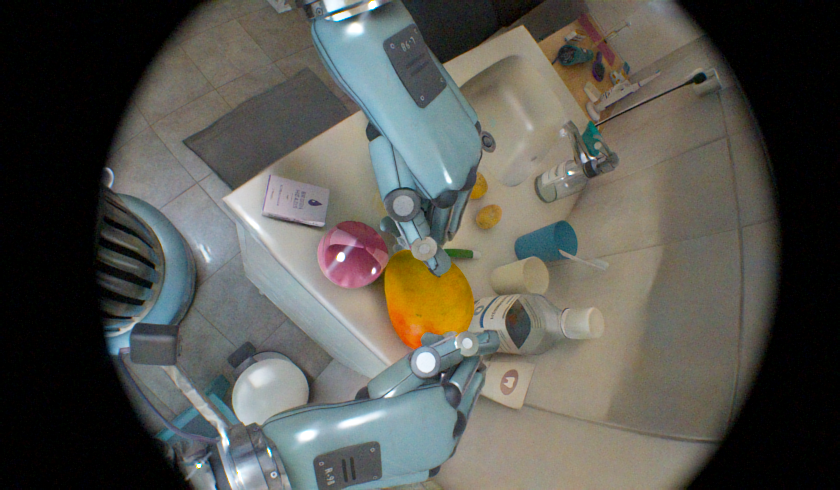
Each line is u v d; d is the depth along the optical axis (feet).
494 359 1.694
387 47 0.477
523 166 2.578
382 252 1.205
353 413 0.577
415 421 0.598
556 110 2.802
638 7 4.019
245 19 3.972
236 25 3.884
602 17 4.448
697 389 0.842
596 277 1.634
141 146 3.026
